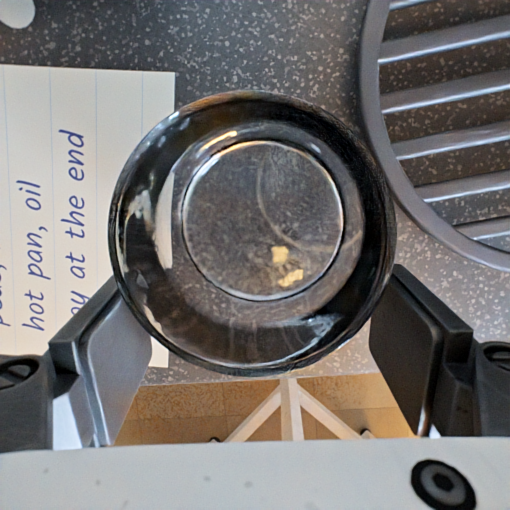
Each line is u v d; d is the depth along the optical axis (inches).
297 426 31.97
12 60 6.61
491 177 5.86
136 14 6.40
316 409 39.84
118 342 3.43
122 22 6.43
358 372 7.18
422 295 3.32
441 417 2.90
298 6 6.26
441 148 5.83
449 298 6.87
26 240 7.08
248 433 40.63
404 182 5.92
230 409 46.17
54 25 6.49
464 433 2.71
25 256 7.13
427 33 5.60
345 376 44.82
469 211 6.62
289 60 6.39
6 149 6.84
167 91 6.53
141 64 6.52
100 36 6.48
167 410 46.60
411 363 3.26
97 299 3.41
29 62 6.61
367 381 44.78
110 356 3.23
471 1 6.13
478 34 5.57
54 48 6.55
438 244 6.73
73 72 6.58
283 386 39.39
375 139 5.84
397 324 3.57
